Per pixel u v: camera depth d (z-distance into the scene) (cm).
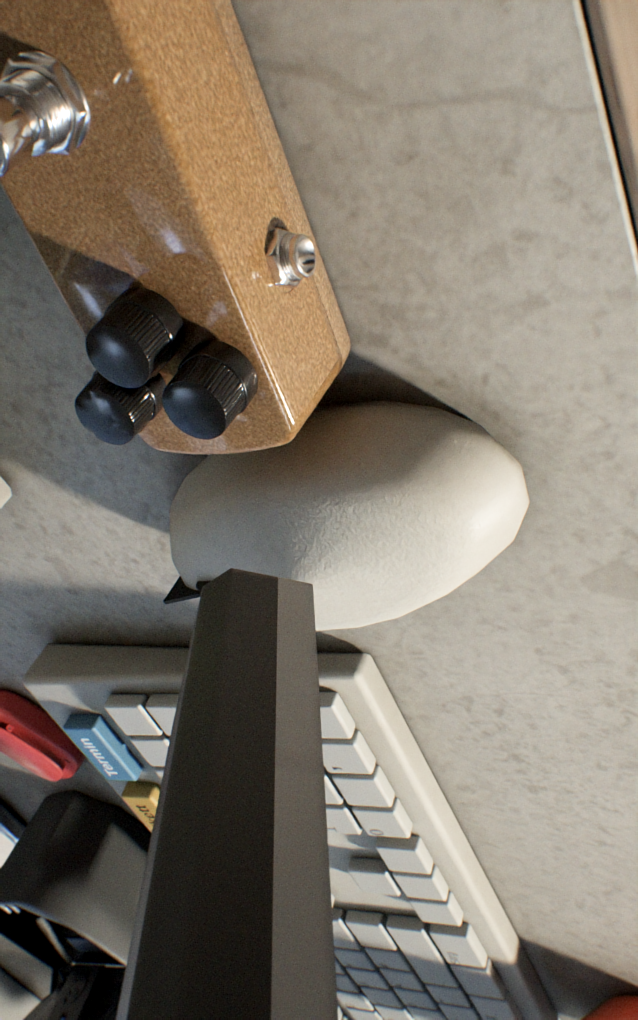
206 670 6.0
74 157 14.9
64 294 17.1
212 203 15.0
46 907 39.5
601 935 34.2
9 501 29.1
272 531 20.3
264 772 5.1
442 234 17.2
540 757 27.7
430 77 15.3
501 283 17.4
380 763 29.3
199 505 21.8
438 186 16.5
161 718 30.4
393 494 18.7
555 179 15.7
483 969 36.2
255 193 16.1
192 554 22.4
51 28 13.5
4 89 13.6
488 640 24.8
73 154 14.9
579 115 14.8
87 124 14.3
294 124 16.8
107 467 26.0
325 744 28.4
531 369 18.4
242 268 15.7
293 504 19.7
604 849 29.9
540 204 16.1
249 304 15.9
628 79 14.2
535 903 34.4
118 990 41.8
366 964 39.4
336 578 20.2
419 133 16.0
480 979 36.8
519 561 22.3
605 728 25.5
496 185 16.1
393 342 19.3
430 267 17.7
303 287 17.5
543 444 19.6
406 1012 42.0
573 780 27.9
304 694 5.9
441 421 18.9
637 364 17.5
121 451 25.2
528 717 26.5
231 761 5.1
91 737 32.8
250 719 5.5
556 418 19.0
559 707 25.7
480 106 15.3
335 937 38.4
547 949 36.8
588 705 25.1
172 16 14.0
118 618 31.6
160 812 5.5
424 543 19.0
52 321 22.7
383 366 19.8
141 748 32.3
